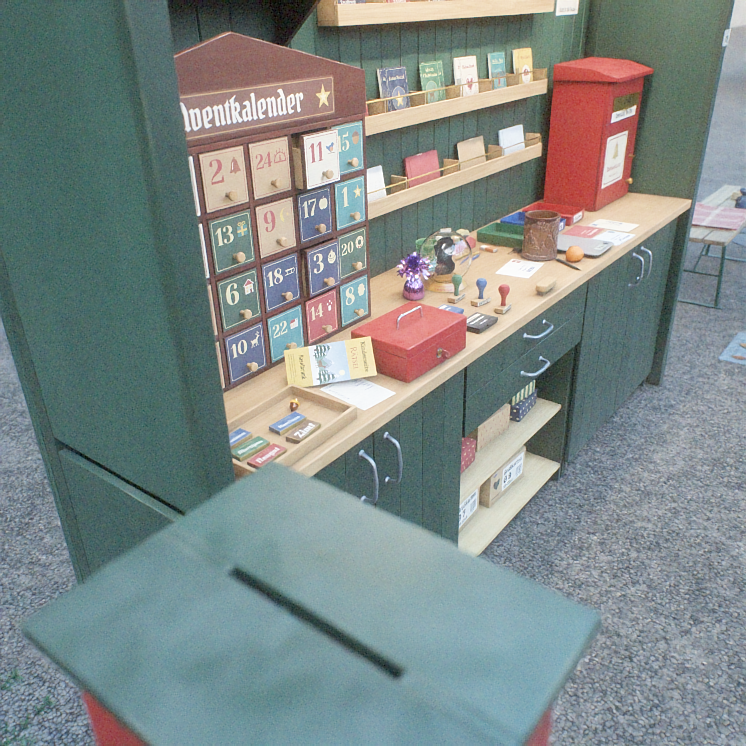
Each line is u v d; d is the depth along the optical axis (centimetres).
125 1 85.4
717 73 287.1
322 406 157.5
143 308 109.1
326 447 143.9
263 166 156.6
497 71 257.8
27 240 123.9
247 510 63.5
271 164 158.3
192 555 58.5
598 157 287.5
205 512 63.4
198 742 43.7
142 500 135.9
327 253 178.6
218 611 53.0
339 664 48.4
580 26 304.8
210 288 153.6
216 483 119.1
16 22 100.8
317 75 163.1
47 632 51.8
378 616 52.1
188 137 139.9
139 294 108.3
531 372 226.8
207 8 158.5
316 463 141.0
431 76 227.4
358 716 44.9
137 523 140.6
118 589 55.3
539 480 270.3
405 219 239.9
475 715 44.8
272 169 158.9
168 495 127.8
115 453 134.8
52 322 130.1
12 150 115.2
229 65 143.2
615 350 292.2
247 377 170.3
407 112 213.5
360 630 51.0
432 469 189.6
